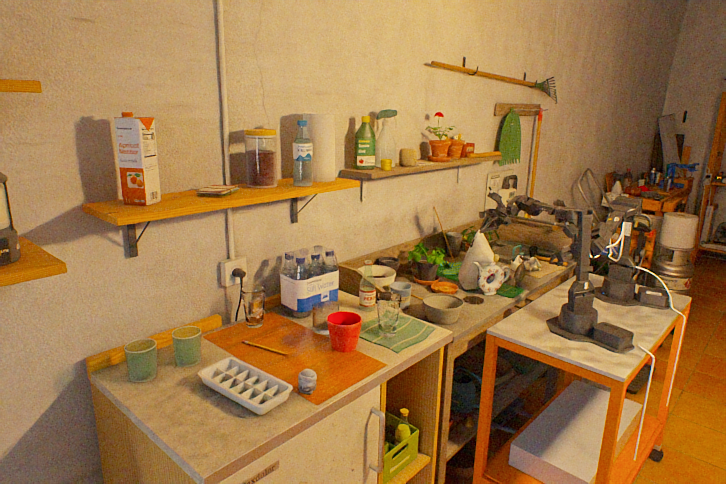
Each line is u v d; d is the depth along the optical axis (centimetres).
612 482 196.1
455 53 245.4
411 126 230.3
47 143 123.5
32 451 134.5
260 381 133.6
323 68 184.6
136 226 144.1
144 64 137.0
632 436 223.7
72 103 126.0
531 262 243.8
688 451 248.0
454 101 252.7
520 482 195.0
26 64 117.2
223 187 149.0
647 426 230.9
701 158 556.8
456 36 243.2
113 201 135.0
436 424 177.7
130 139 126.0
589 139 409.7
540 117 316.2
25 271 98.6
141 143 126.2
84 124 128.9
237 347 153.3
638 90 485.7
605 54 398.0
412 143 233.4
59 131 125.1
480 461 197.5
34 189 123.3
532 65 308.4
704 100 545.5
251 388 127.2
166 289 154.8
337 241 208.4
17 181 120.2
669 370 228.4
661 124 557.0
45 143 123.2
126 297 145.9
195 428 115.7
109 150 134.5
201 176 156.2
